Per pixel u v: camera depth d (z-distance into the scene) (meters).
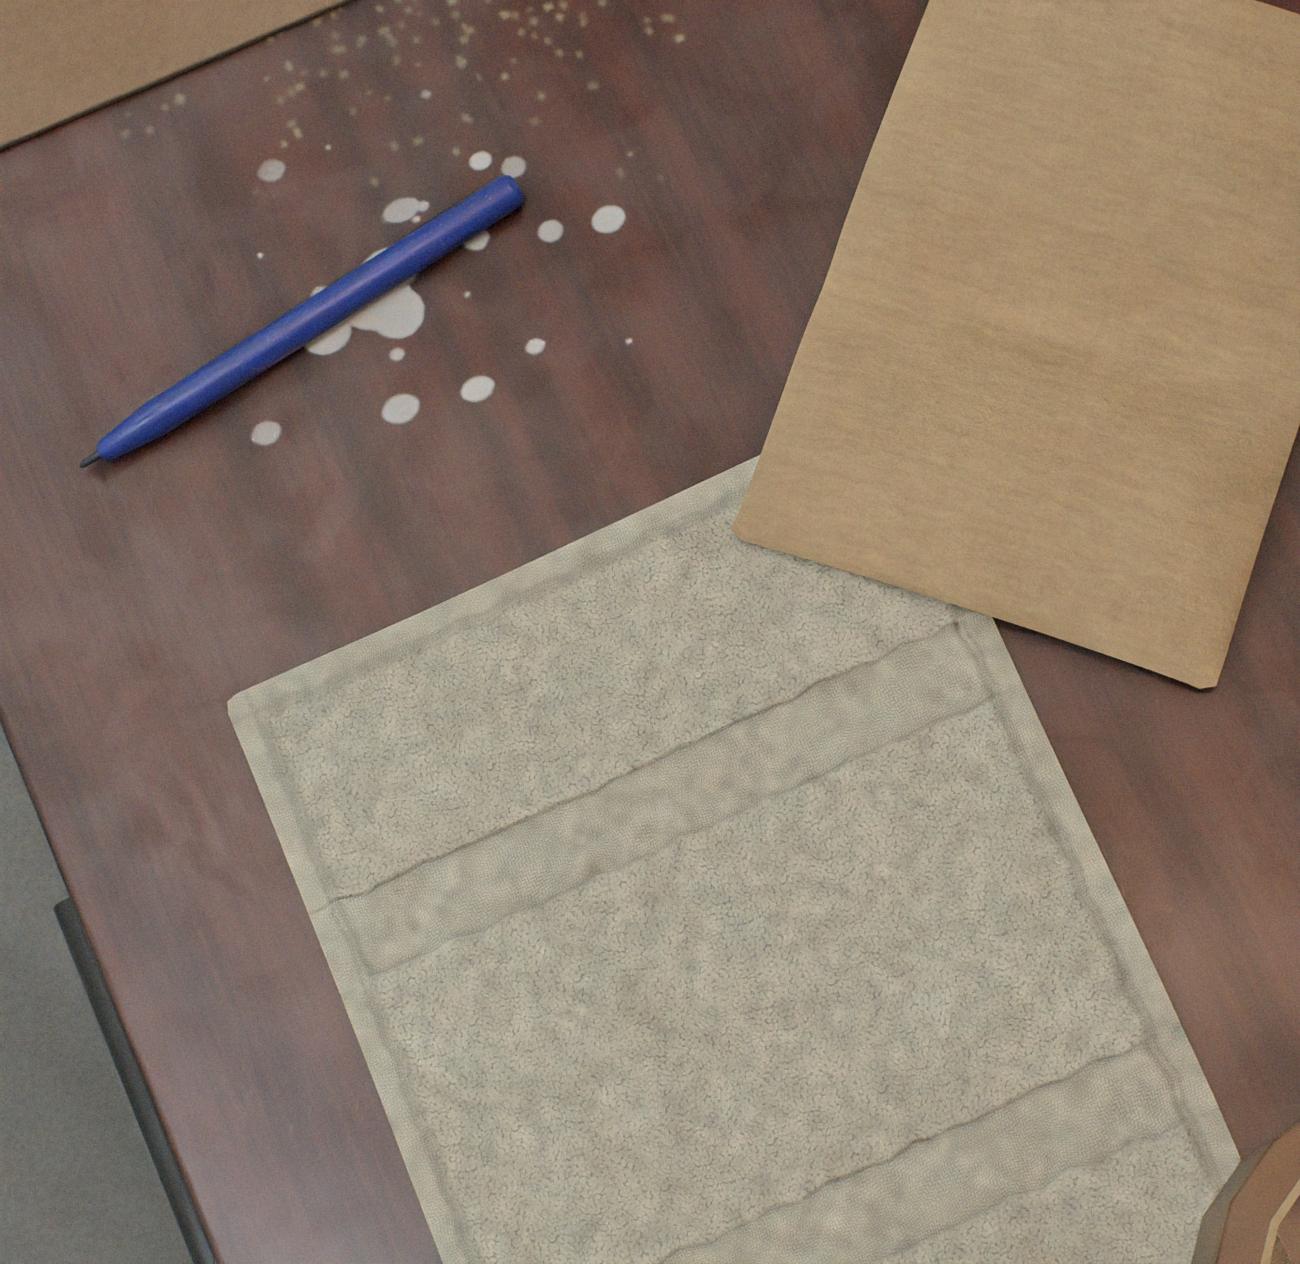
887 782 0.807
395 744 0.818
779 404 0.830
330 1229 0.788
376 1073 0.795
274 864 0.813
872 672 0.814
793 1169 0.783
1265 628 0.814
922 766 0.807
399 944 0.804
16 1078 1.613
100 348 0.854
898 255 0.842
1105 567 0.807
